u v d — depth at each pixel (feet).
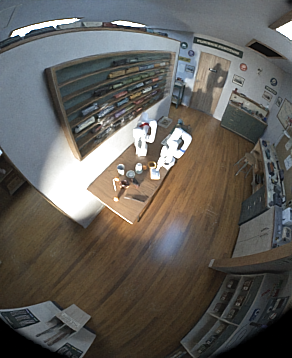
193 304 2.850
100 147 4.094
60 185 3.172
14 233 4.265
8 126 1.440
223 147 9.818
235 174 7.797
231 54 7.843
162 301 3.156
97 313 2.497
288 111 5.102
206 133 10.952
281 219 2.743
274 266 1.425
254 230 3.810
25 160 1.994
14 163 1.771
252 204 5.065
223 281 3.357
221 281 3.467
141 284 3.792
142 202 4.058
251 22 1.682
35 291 2.416
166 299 3.220
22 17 1.328
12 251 3.490
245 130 10.235
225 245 4.799
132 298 3.279
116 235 5.346
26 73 1.311
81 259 4.347
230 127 11.163
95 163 4.225
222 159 8.873
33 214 5.372
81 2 2.167
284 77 5.357
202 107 13.717
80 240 4.971
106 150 4.458
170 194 6.937
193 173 7.940
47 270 3.532
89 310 2.545
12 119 1.466
